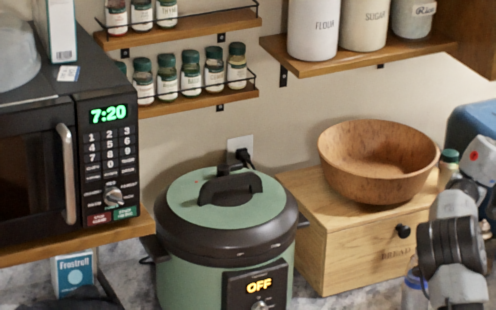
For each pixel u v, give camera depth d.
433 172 2.681
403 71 2.791
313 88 2.692
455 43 2.551
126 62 2.435
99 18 2.358
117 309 2.468
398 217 2.531
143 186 2.608
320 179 2.638
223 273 2.283
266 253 2.294
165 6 2.354
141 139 2.544
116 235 2.078
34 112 1.889
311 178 2.641
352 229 2.485
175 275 2.342
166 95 2.457
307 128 2.741
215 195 2.360
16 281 2.551
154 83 2.490
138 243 2.652
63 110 1.911
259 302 2.319
